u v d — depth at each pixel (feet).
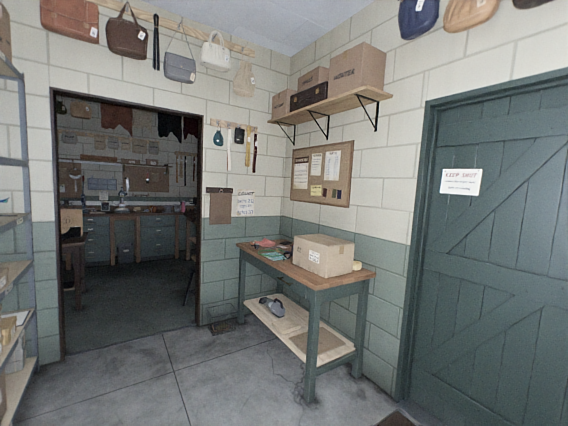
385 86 6.202
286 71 9.426
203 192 8.317
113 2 6.500
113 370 6.572
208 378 6.467
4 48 4.988
